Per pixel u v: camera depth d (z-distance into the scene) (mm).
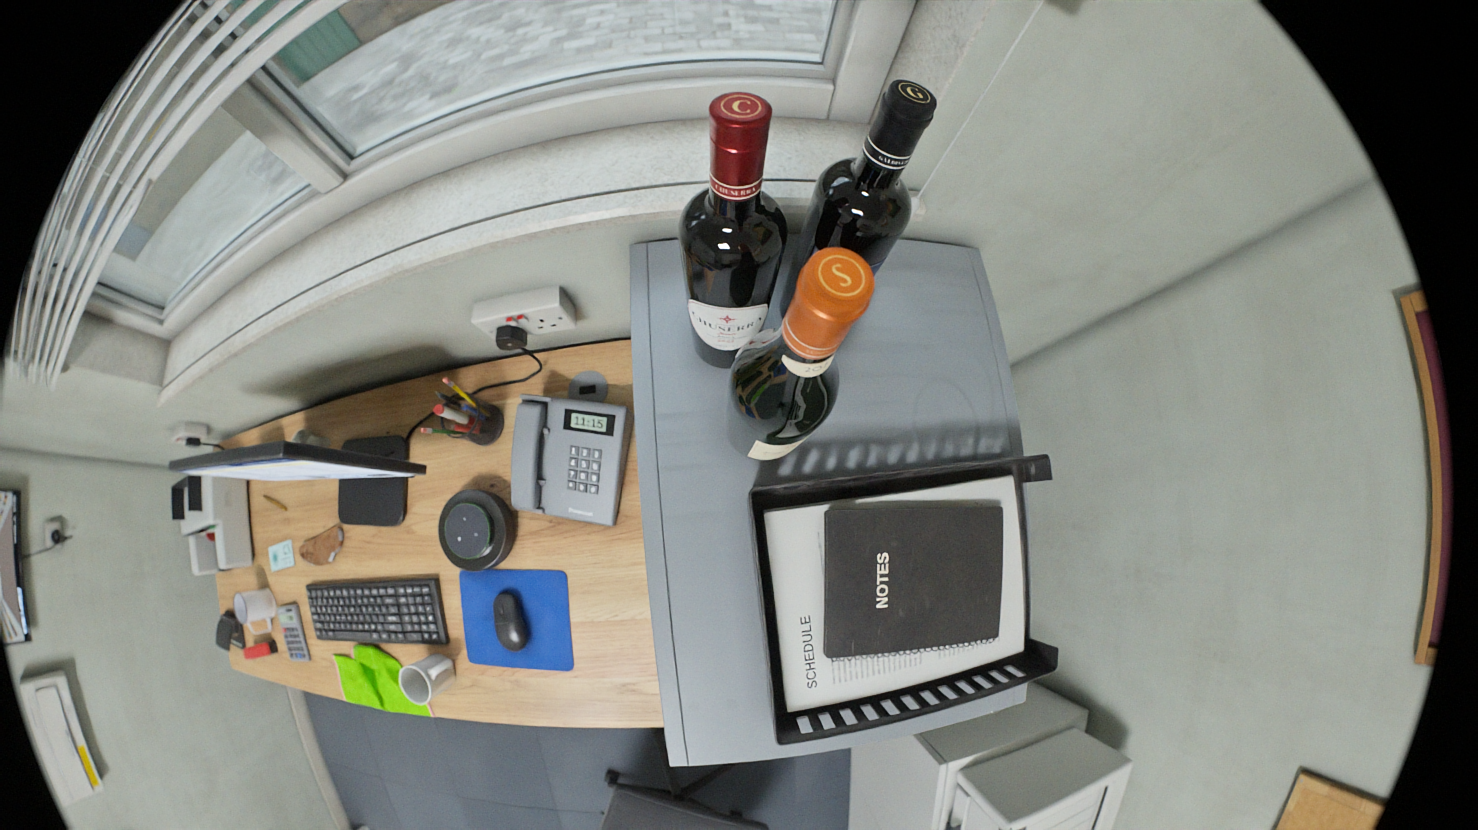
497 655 714
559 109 328
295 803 1075
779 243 243
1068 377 807
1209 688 396
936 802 711
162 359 339
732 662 438
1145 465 602
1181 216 272
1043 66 166
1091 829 520
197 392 448
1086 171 276
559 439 676
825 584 412
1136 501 634
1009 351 913
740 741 435
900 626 402
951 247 458
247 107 118
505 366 736
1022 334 795
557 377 736
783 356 218
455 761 1411
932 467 382
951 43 188
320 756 1369
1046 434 922
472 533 660
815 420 279
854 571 403
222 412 588
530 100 316
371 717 1408
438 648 716
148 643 546
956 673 436
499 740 1420
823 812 1429
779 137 375
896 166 201
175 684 637
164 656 617
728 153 168
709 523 442
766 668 403
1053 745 677
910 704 439
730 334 350
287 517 716
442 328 596
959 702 378
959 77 210
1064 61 151
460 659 716
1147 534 604
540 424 648
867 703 422
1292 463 249
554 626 718
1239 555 368
